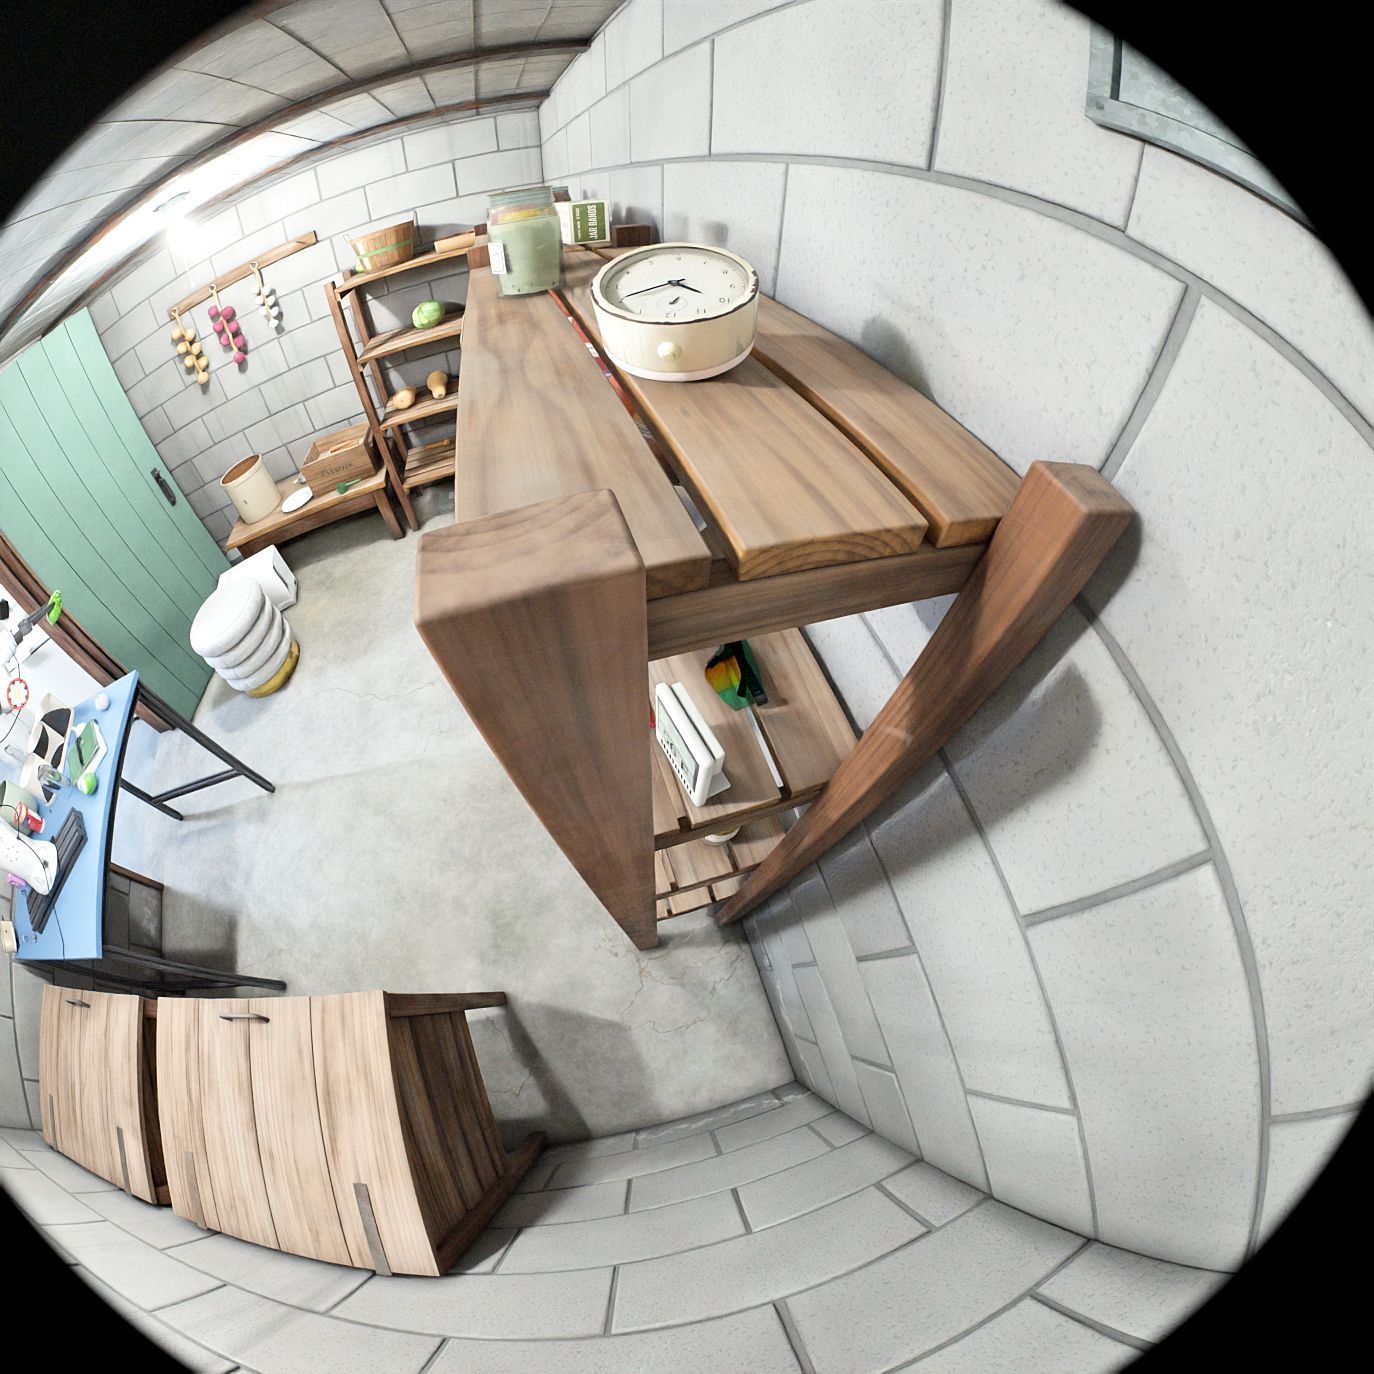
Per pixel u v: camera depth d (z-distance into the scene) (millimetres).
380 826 1590
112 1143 286
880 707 484
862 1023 666
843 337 343
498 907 1464
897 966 535
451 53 323
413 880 1496
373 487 2032
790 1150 704
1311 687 79
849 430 244
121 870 1142
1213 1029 115
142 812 1538
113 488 1100
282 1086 528
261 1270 221
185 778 1647
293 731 1783
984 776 345
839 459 218
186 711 1760
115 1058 443
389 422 1856
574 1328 249
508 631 124
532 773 195
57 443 716
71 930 537
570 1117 1124
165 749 1720
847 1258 304
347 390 1918
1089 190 81
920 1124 487
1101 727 223
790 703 541
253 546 2014
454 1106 741
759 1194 556
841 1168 555
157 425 1458
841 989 736
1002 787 326
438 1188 517
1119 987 203
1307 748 83
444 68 369
